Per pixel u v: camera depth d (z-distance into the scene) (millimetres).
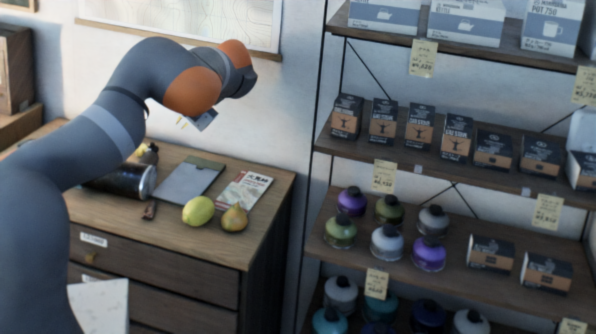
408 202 1733
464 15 1215
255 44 1742
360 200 1602
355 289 1709
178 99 1189
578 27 1169
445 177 1289
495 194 1647
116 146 1075
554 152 1302
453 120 1337
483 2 1239
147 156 1724
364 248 1476
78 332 1096
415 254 1427
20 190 941
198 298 1470
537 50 1211
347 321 1669
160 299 1510
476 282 1384
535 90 1541
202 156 1849
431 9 1229
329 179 1749
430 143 1372
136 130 1114
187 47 1819
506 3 1506
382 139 1391
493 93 1576
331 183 1793
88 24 1892
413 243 1510
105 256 1528
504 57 1185
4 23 1968
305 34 1692
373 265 1416
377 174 1333
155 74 1192
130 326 1569
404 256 1458
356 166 1753
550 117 1547
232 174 1762
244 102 1810
